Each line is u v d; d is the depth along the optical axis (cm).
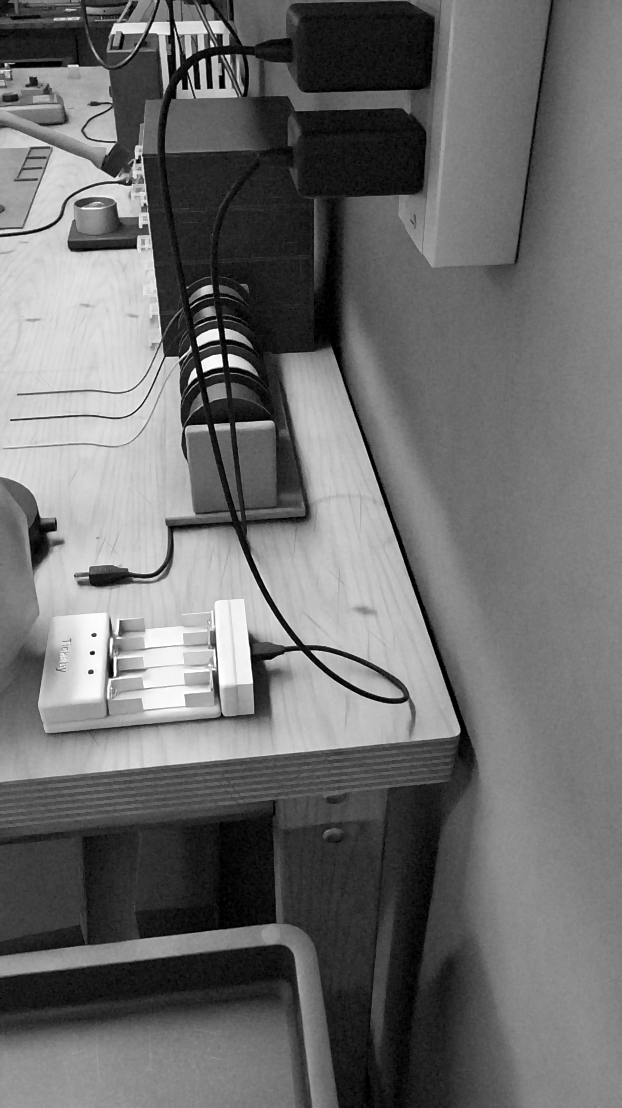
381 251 66.3
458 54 33.3
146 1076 45.1
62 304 97.0
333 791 51.1
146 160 75.4
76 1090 44.6
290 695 52.0
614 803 32.8
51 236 114.1
